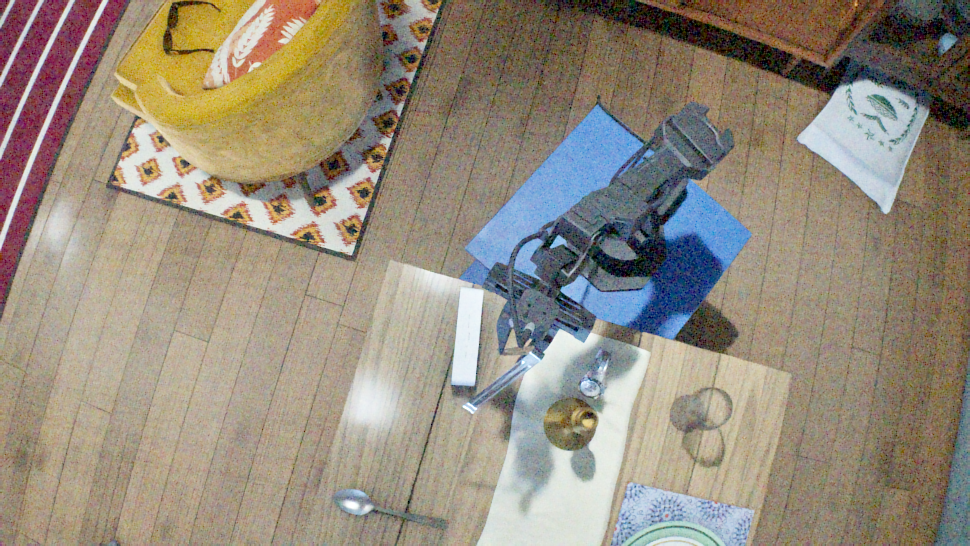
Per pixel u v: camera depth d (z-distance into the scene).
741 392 1.285
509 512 1.232
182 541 1.898
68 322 2.047
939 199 2.175
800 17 1.924
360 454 1.256
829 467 1.960
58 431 1.964
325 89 1.552
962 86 1.918
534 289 0.933
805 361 2.039
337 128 1.747
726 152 1.089
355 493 1.233
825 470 1.958
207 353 2.033
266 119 1.514
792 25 1.973
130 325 2.048
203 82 1.720
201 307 2.065
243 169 1.731
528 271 1.492
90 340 2.035
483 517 1.231
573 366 1.295
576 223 0.908
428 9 2.302
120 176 2.158
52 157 2.174
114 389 2.001
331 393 2.011
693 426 1.270
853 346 2.050
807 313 2.075
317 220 2.126
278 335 2.048
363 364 1.294
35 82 2.245
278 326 2.055
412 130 2.202
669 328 1.465
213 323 2.054
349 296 2.078
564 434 1.252
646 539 1.201
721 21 2.067
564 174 1.543
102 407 1.987
